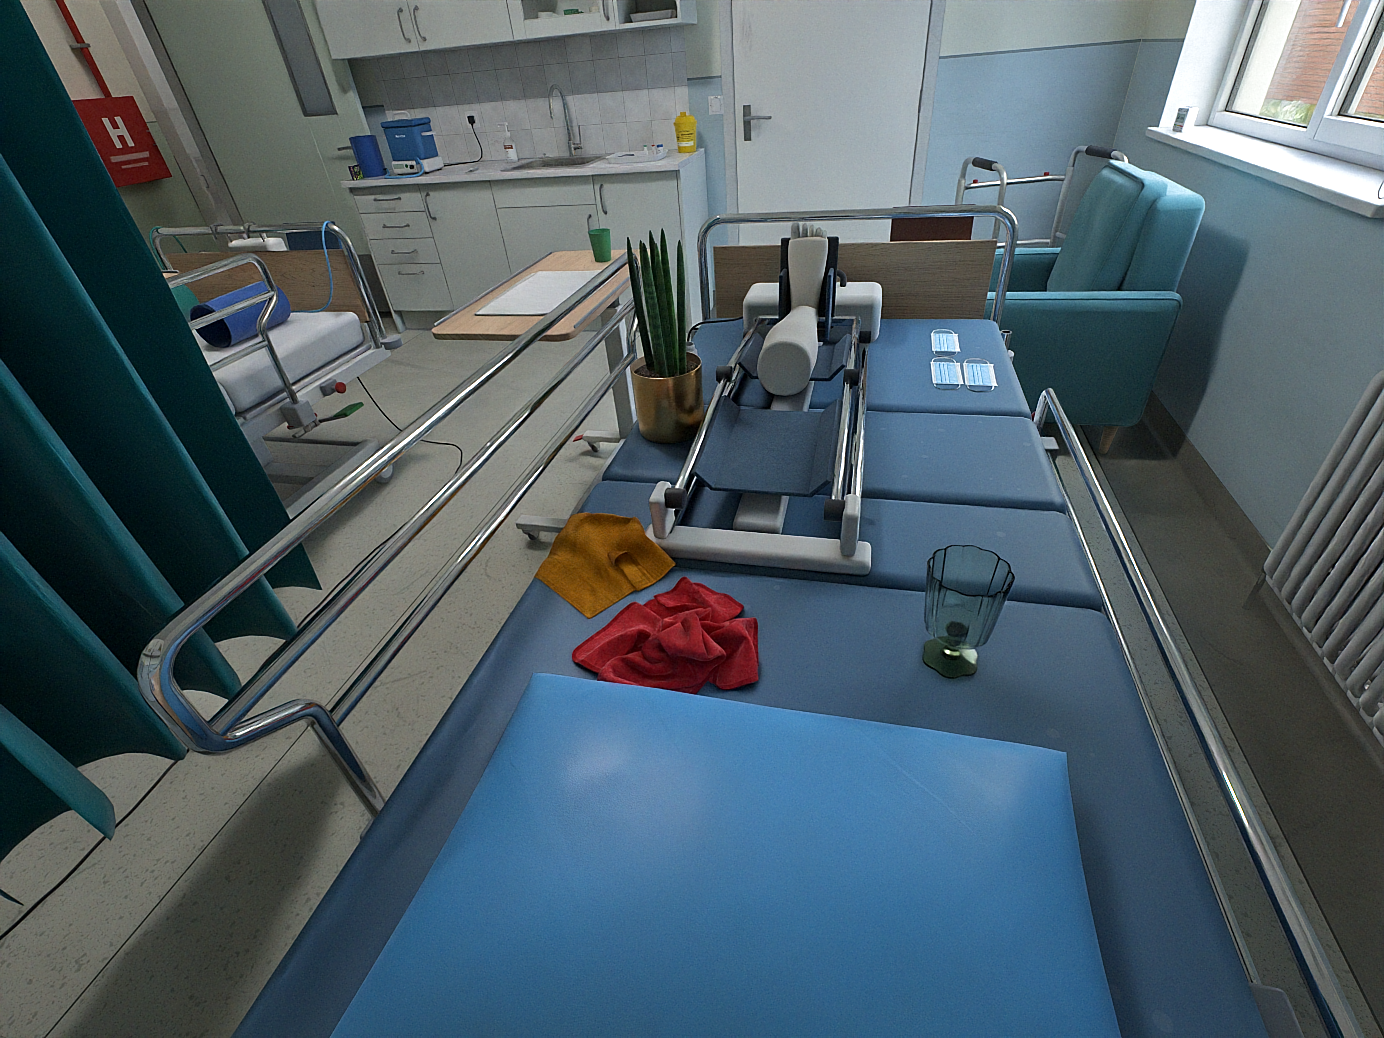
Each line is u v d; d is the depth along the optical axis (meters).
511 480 2.569
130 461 1.102
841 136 3.459
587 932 0.501
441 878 0.571
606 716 0.677
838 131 3.449
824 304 1.616
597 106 3.647
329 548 2.282
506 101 3.745
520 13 3.197
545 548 2.185
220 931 1.255
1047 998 0.456
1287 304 1.778
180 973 1.199
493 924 0.519
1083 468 1.232
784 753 0.616
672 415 1.328
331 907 0.642
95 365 0.986
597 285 1.366
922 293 1.894
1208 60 2.549
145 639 1.160
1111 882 0.607
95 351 0.967
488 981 0.490
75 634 0.941
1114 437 2.486
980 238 3.582
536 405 1.153
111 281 1.065
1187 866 0.614
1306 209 1.732
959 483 1.164
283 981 0.592
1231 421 1.999
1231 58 2.510
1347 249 1.571
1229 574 1.837
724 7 3.248
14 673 0.998
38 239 0.869
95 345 0.960
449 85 3.768
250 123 4.046
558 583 1.020
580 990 0.475
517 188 3.476
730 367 1.320
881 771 0.598
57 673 1.010
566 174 3.334
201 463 1.276
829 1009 0.448
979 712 0.769
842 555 0.982
